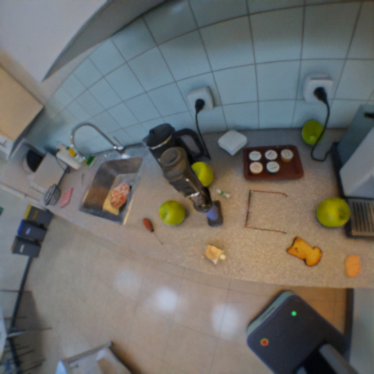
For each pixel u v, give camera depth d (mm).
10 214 2163
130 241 589
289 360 492
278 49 307
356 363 353
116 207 941
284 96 437
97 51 395
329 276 280
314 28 220
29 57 156
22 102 558
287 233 388
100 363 821
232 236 453
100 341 1126
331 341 452
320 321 541
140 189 710
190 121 674
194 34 329
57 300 1624
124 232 623
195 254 469
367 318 421
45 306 1651
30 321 1601
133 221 633
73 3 96
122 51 398
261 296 943
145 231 585
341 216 282
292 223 395
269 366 515
